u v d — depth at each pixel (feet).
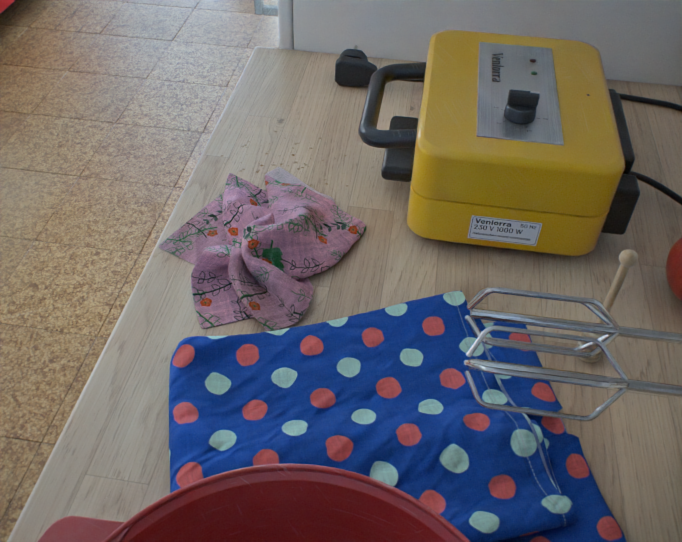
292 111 2.726
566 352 1.310
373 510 1.171
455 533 1.091
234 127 2.642
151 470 1.633
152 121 8.027
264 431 1.658
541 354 1.895
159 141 7.750
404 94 2.829
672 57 2.853
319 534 1.246
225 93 8.482
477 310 1.372
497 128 2.032
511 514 1.509
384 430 1.647
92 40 9.375
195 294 2.016
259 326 1.949
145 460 1.651
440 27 2.922
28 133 7.817
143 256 6.455
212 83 8.640
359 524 1.204
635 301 2.040
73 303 6.028
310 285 2.046
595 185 1.938
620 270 1.682
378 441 1.625
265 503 1.199
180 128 7.935
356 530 1.215
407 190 2.389
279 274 1.962
